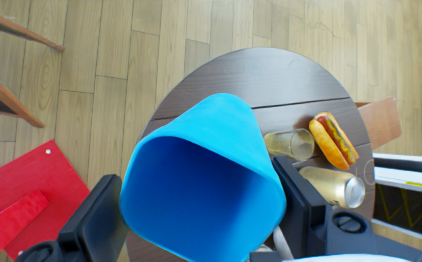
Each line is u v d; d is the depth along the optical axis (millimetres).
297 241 80
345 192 376
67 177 1198
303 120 504
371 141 1073
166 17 1455
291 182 86
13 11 1135
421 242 2570
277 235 423
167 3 1461
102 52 1299
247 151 84
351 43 2169
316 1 2000
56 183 1177
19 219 851
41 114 1172
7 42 1122
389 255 59
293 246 85
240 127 107
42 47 1183
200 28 1546
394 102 1142
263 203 101
